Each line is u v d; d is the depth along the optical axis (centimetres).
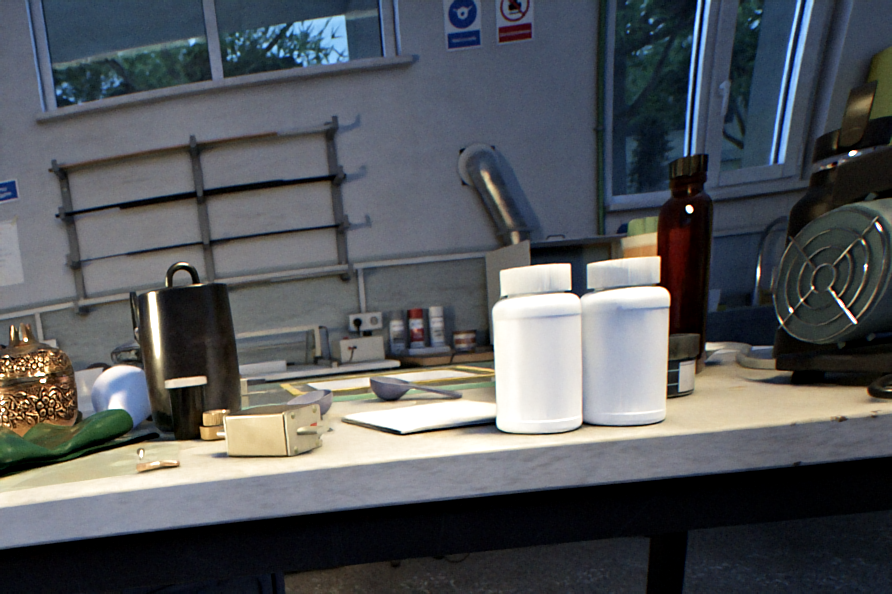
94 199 305.5
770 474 42.1
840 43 257.9
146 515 44.1
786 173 276.7
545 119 275.6
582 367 43.8
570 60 267.0
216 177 297.9
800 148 272.9
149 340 63.9
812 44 261.6
